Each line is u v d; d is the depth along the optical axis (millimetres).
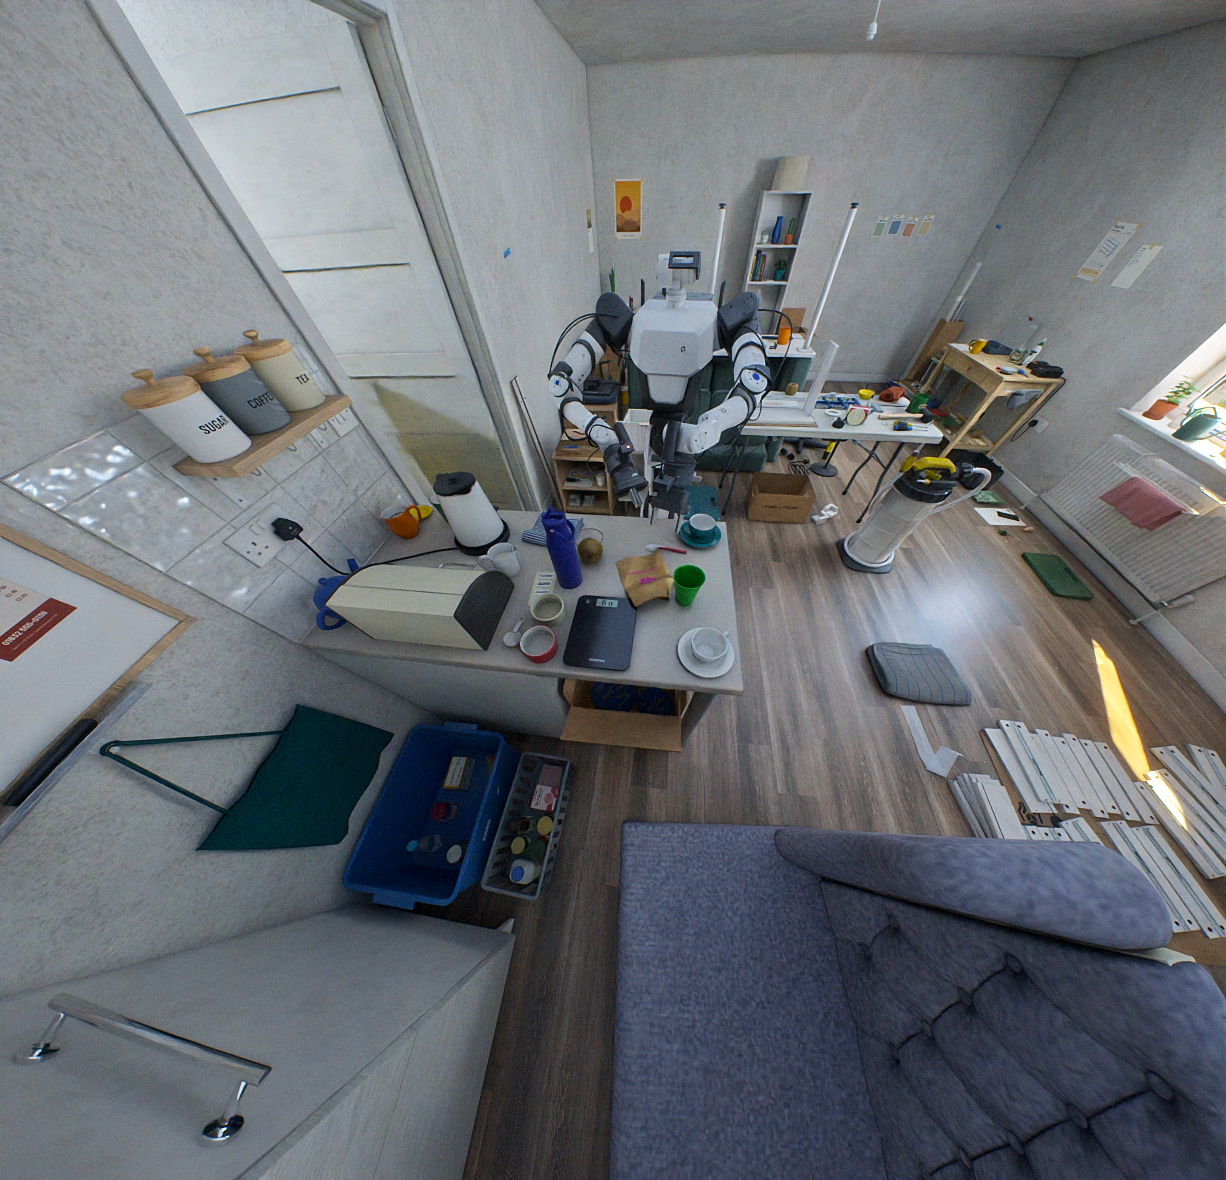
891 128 2555
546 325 2239
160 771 583
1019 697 1561
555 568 842
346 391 877
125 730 537
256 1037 454
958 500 1788
